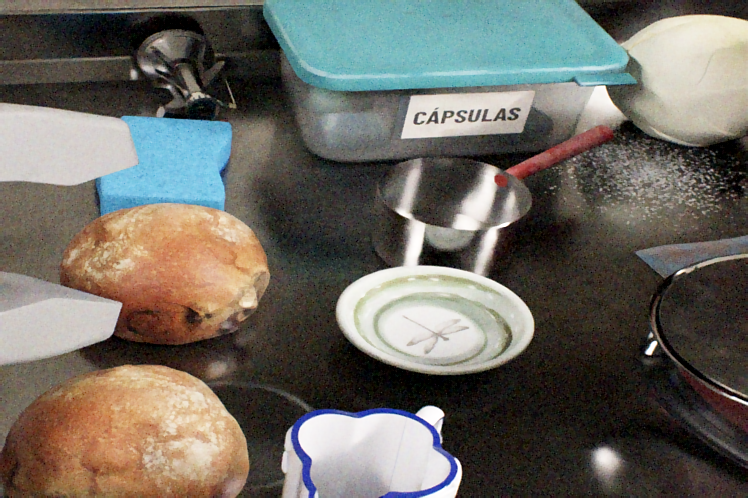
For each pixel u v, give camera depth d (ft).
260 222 2.594
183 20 2.992
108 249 2.220
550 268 2.549
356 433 1.709
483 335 2.316
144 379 1.921
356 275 2.475
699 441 2.174
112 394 1.875
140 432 1.845
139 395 1.875
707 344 1.898
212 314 2.207
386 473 1.793
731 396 1.804
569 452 2.125
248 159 2.785
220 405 1.948
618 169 2.881
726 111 2.840
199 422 1.873
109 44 2.994
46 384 2.151
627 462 2.118
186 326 2.210
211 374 2.207
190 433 1.853
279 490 2.000
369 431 1.723
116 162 1.265
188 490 1.832
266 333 2.310
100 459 1.814
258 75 3.101
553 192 2.783
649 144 2.991
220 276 2.211
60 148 1.214
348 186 2.732
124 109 2.914
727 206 2.797
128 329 2.215
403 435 1.729
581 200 2.766
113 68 3.021
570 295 2.481
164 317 2.192
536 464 2.096
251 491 1.994
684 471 2.112
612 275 2.547
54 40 2.953
